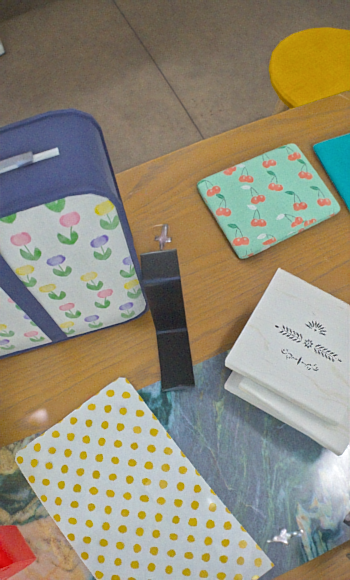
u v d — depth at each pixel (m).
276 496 0.481
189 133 1.597
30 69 1.777
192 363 0.539
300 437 0.501
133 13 1.857
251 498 0.482
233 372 0.509
